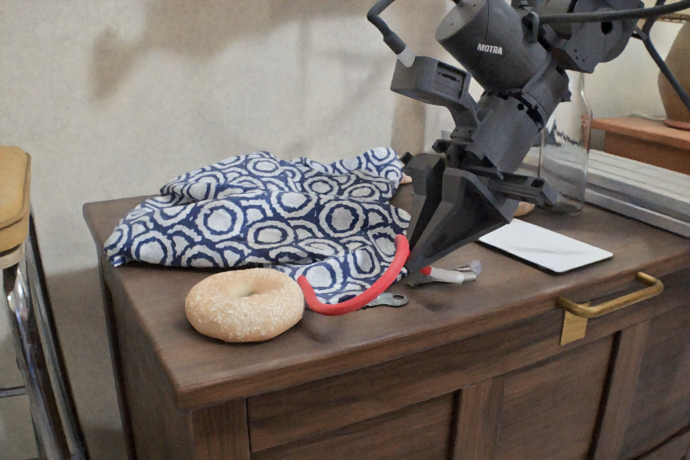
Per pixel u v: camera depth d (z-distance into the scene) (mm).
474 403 537
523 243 608
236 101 897
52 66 762
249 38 881
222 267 539
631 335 635
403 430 513
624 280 558
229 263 532
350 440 488
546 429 615
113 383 914
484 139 484
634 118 1270
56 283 835
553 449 633
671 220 657
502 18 470
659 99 1368
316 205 568
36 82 757
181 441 441
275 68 912
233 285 463
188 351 409
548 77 495
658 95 1362
